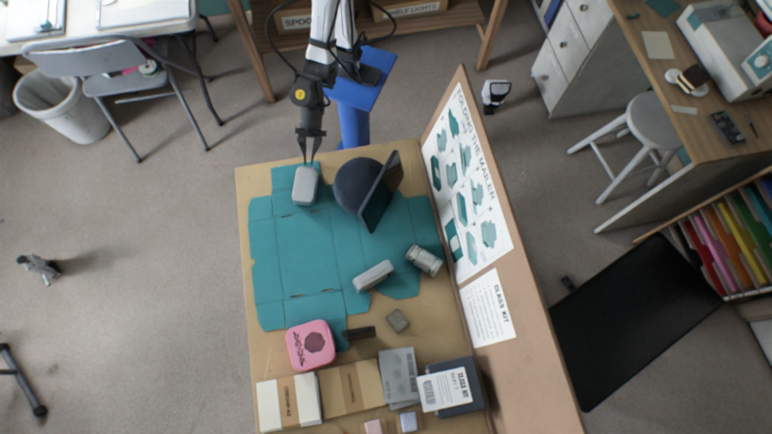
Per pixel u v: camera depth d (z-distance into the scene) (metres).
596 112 2.287
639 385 1.774
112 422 1.691
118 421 1.692
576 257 1.980
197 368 1.772
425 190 1.213
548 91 2.176
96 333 1.817
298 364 0.982
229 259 1.950
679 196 1.692
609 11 1.615
